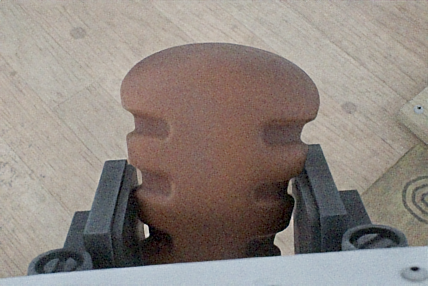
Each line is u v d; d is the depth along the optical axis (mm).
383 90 589
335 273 104
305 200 156
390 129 568
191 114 153
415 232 431
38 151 549
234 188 156
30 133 558
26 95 577
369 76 597
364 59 607
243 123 153
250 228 160
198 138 154
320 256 109
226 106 152
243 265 108
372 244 143
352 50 612
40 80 586
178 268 109
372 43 617
